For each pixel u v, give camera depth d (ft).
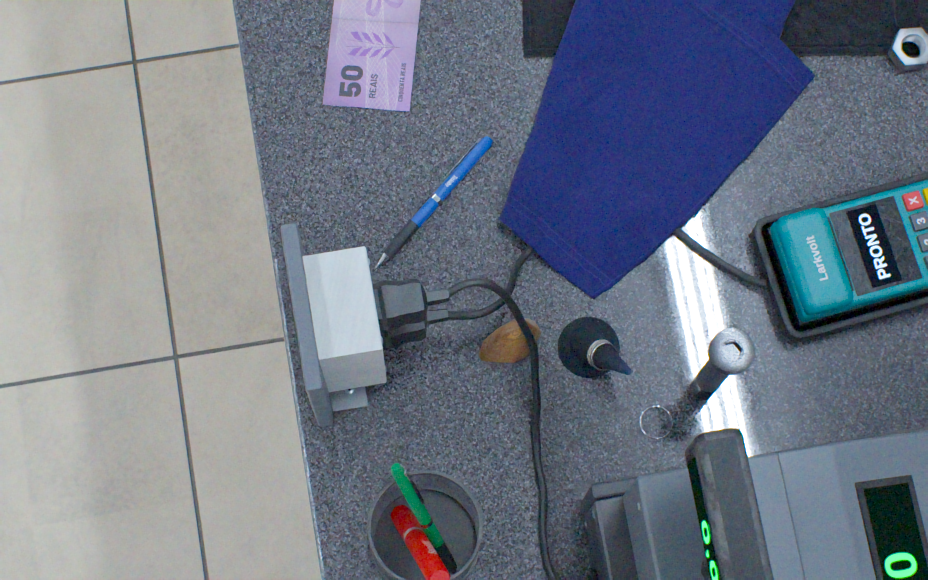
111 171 7.896
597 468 4.568
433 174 4.749
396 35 4.836
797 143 4.780
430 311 4.484
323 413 4.410
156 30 8.054
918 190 4.598
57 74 8.007
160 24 8.061
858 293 4.530
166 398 7.660
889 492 3.931
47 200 7.862
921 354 4.647
